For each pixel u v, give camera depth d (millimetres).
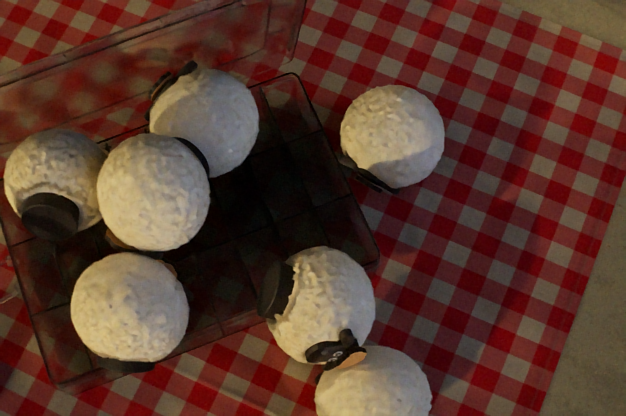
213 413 539
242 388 544
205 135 511
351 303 477
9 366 549
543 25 630
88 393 543
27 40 628
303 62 620
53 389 544
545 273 568
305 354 486
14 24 633
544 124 603
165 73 526
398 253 573
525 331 555
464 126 603
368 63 620
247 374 547
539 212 582
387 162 546
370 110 548
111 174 476
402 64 619
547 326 556
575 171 592
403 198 586
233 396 543
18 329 557
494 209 583
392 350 510
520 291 564
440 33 628
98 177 494
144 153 475
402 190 588
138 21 632
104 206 482
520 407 539
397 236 577
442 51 623
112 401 542
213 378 547
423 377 504
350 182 590
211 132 511
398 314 560
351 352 482
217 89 516
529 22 631
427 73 617
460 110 607
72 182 496
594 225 579
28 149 501
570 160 594
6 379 546
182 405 541
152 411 540
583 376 547
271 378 546
